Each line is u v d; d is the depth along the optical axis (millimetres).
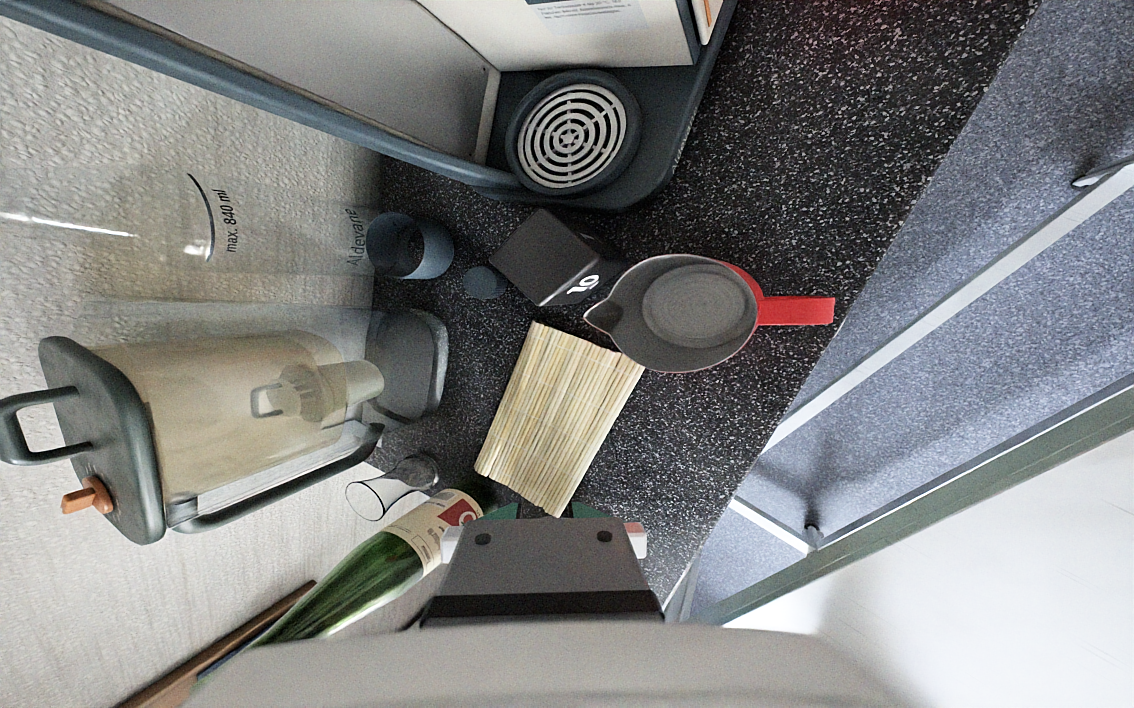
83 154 239
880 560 409
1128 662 340
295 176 343
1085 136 738
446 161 255
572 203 287
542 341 344
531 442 385
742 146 250
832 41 219
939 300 809
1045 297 814
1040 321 826
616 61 242
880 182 225
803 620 464
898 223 226
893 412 984
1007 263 732
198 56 147
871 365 868
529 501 416
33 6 115
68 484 301
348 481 572
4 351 246
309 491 515
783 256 255
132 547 360
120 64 237
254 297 357
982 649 388
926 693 422
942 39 200
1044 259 801
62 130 229
